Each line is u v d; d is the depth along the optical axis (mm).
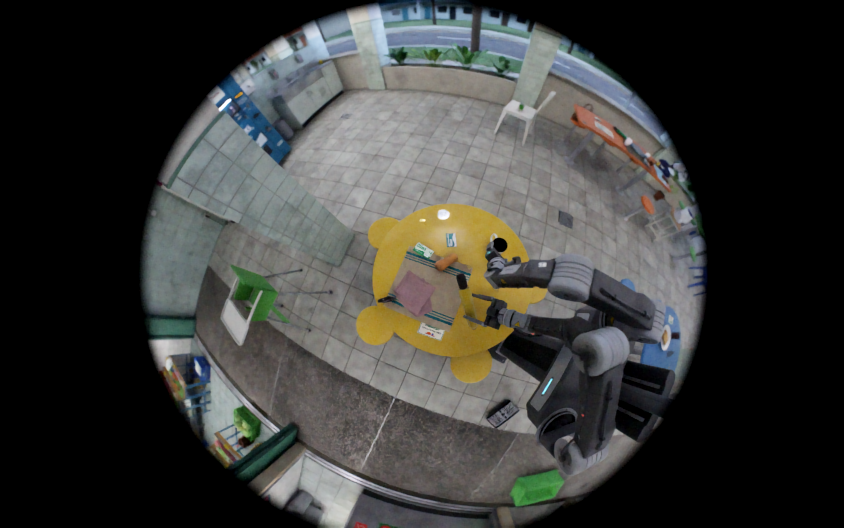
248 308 1006
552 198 1714
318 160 2071
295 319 1611
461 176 1831
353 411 1385
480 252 866
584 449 165
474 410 1330
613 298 232
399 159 1944
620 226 1587
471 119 2066
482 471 1147
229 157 428
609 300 238
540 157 1854
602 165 1807
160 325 963
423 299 826
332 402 1411
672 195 1386
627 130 1272
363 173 1934
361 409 1388
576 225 1628
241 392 1443
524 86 1631
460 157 1896
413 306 814
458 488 1102
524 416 1270
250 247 1857
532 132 1971
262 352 1552
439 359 1457
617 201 1664
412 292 837
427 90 2307
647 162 946
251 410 1382
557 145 1902
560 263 296
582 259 263
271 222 810
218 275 1828
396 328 815
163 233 960
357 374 1466
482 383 1383
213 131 293
